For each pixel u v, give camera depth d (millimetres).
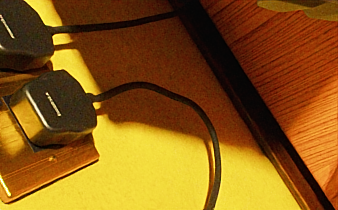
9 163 288
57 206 308
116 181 357
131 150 388
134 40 481
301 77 538
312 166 552
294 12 527
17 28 321
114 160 368
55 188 314
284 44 540
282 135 625
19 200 290
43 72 349
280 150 570
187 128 467
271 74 555
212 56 571
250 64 565
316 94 533
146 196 373
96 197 335
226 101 558
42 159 307
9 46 307
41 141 303
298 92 543
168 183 401
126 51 459
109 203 341
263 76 560
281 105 556
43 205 301
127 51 461
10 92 317
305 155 554
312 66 529
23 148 301
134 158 386
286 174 550
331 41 514
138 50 476
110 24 422
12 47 308
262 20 547
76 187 327
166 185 398
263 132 562
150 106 440
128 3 511
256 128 557
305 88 538
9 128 301
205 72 558
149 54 488
